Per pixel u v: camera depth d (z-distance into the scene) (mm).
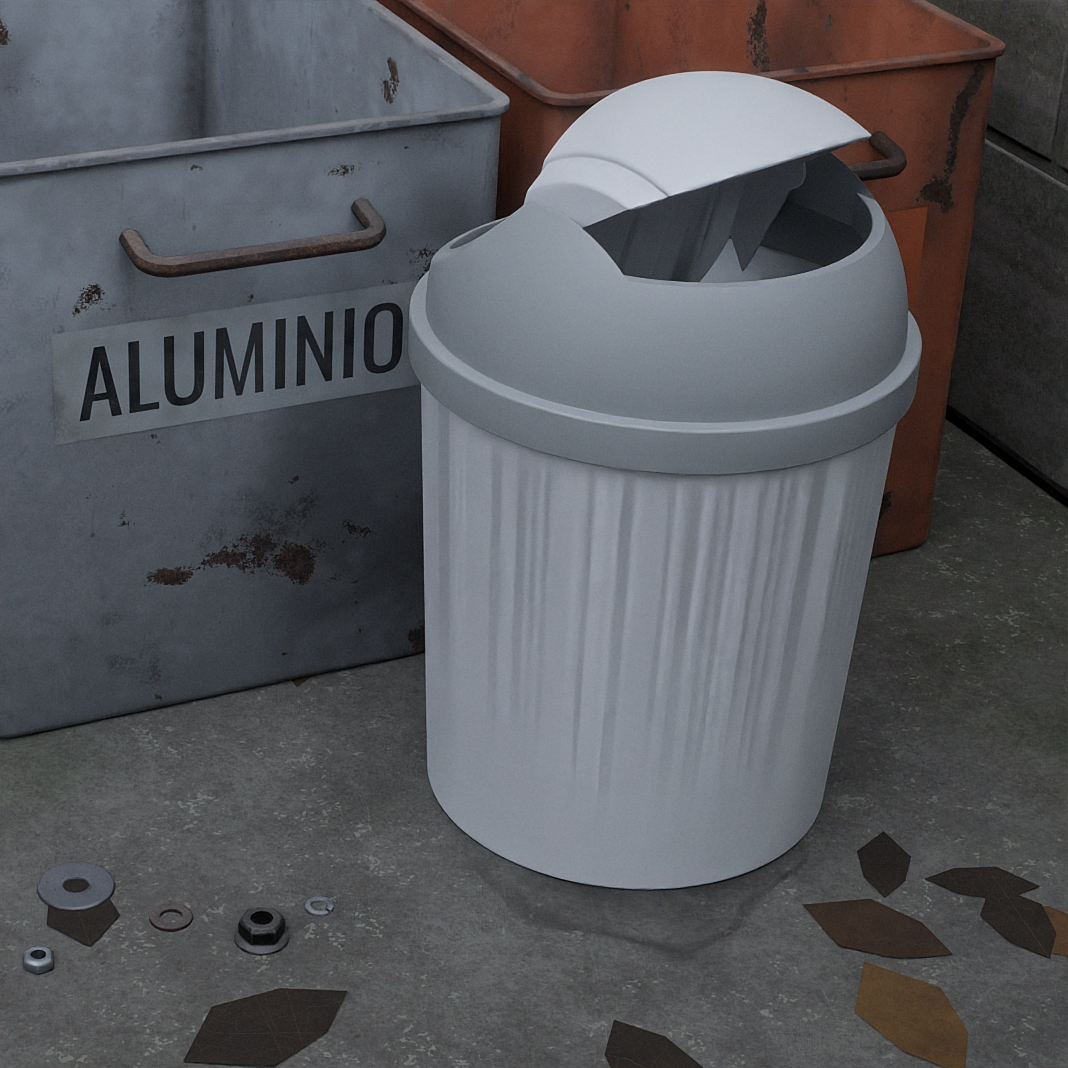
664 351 1109
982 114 1432
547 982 1189
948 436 1706
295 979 1183
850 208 1220
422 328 1193
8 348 1235
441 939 1214
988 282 1669
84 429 1273
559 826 1242
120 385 1271
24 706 1333
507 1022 1163
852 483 1176
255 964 1191
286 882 1247
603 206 1113
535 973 1195
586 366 1118
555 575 1171
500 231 1145
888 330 1160
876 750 1372
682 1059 1145
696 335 1107
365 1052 1140
